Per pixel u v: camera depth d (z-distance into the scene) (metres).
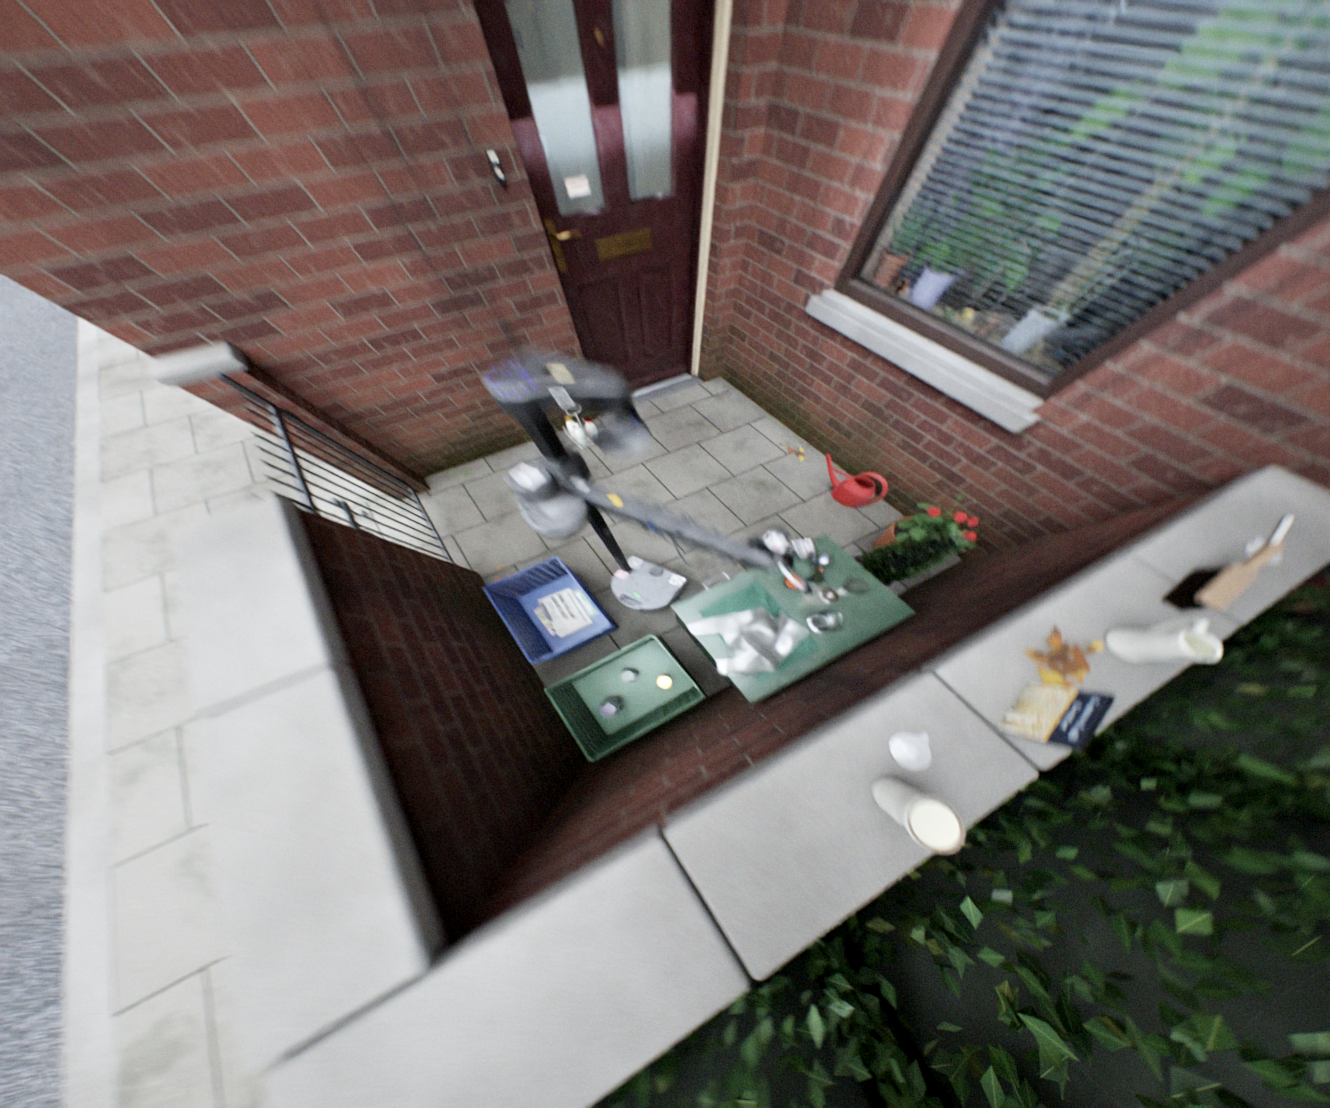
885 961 0.505
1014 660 0.654
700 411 2.337
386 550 1.174
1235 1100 0.296
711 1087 0.421
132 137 0.786
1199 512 0.802
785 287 1.635
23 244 0.844
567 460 0.637
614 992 0.465
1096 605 0.701
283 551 0.783
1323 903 0.369
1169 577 0.731
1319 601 0.724
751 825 0.546
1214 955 0.373
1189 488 1.005
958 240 1.163
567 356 1.789
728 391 2.424
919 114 0.982
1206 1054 0.341
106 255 0.910
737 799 0.561
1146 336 0.897
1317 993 0.344
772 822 0.547
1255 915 0.411
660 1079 0.472
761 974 0.471
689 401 2.383
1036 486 1.317
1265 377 0.800
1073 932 0.472
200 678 0.659
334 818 0.557
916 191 1.237
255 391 1.230
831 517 1.936
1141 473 1.065
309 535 0.899
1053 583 0.853
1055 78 0.973
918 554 1.211
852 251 1.334
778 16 1.055
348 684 0.677
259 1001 0.466
